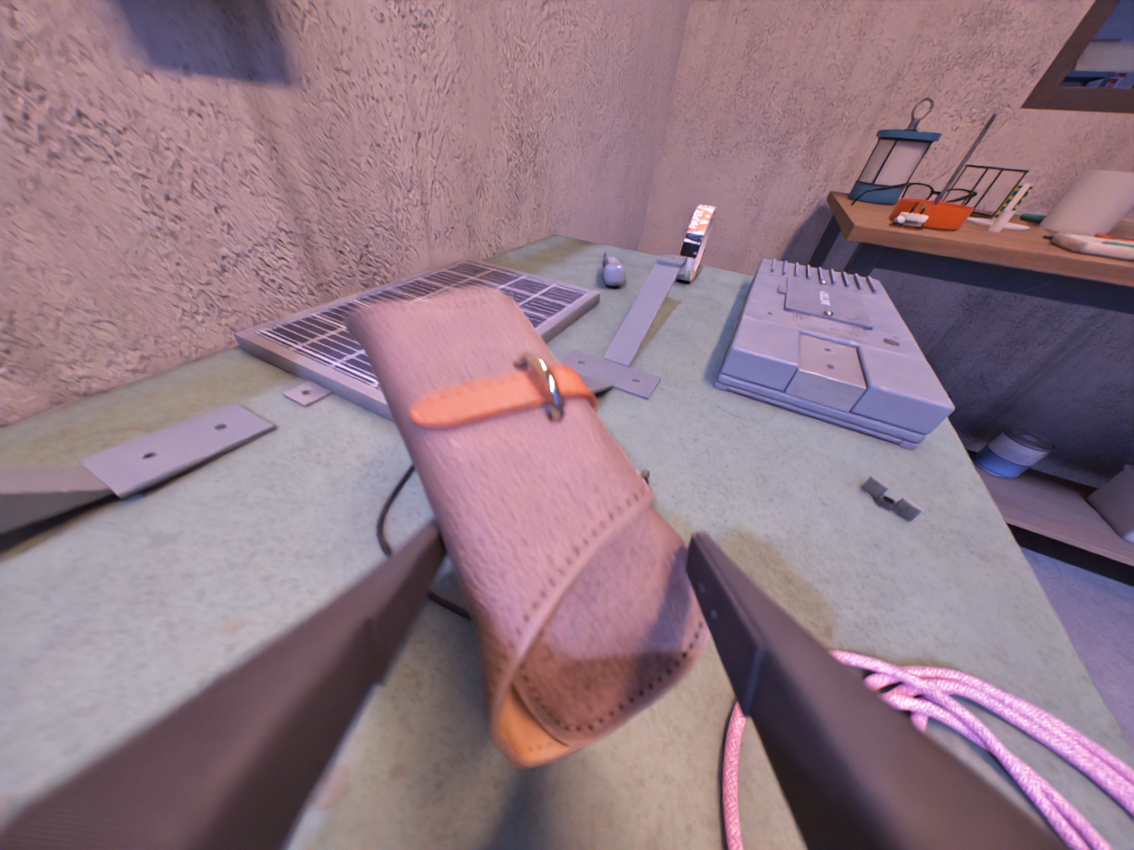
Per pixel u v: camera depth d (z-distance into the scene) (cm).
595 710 9.4
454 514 9.4
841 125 102.5
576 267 64.4
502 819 13.0
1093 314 99.5
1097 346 102.2
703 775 14.3
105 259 27.1
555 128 69.3
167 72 26.5
